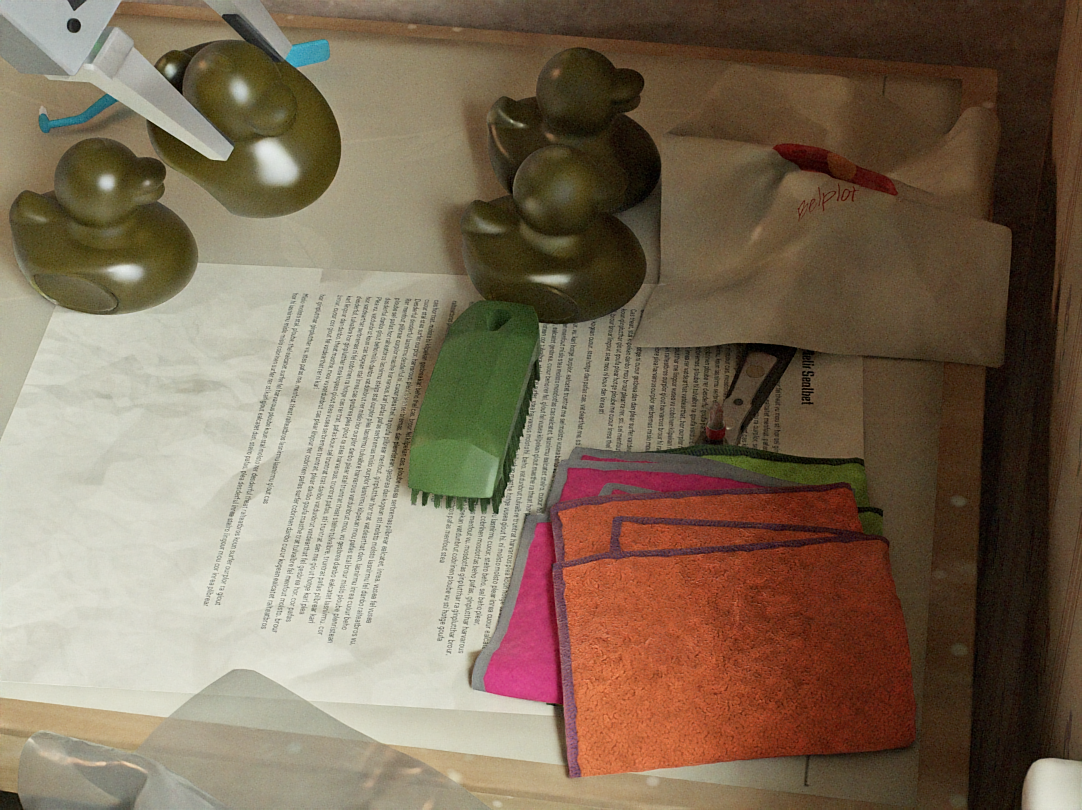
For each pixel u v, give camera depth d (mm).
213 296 1169
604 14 1361
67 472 1070
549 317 1139
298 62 1318
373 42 1349
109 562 1025
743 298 1124
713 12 1348
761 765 932
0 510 1051
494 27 1379
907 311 1122
